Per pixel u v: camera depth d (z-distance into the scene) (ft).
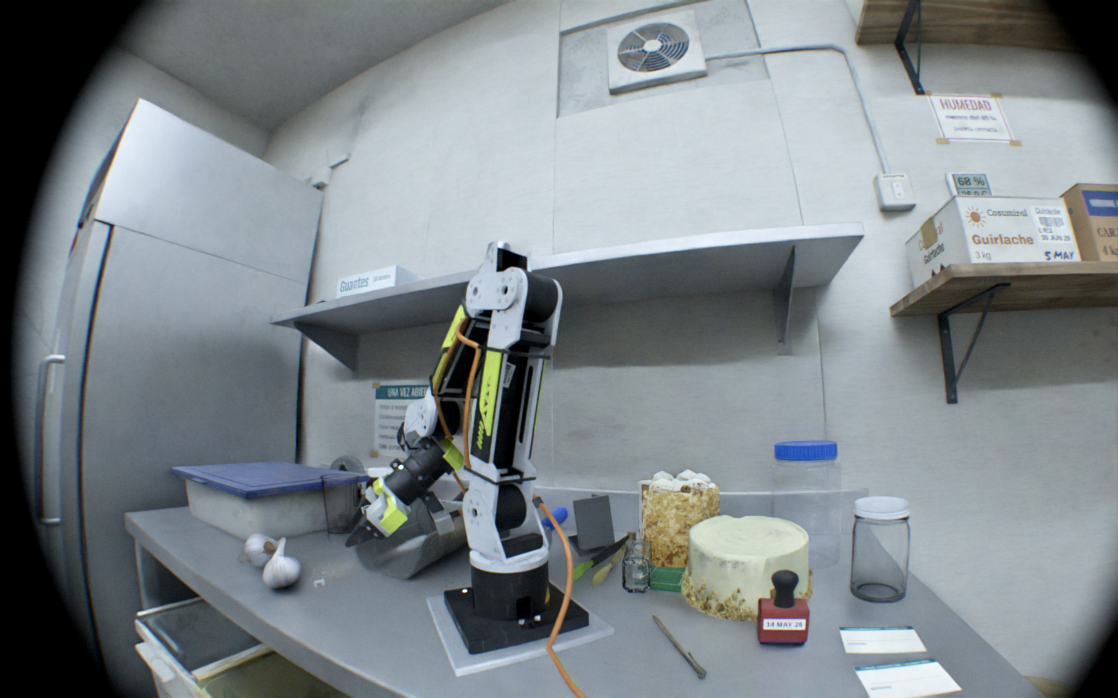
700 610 1.481
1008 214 1.522
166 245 2.557
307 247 4.090
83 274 1.895
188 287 2.785
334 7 3.572
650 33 3.223
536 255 3.296
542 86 3.550
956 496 2.080
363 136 4.430
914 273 2.202
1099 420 1.737
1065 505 1.770
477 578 1.351
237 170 3.162
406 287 2.619
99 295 2.028
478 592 1.343
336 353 3.623
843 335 2.467
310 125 5.037
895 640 1.036
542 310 1.489
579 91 3.475
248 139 5.186
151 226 2.407
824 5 2.712
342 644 1.121
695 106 3.003
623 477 2.840
